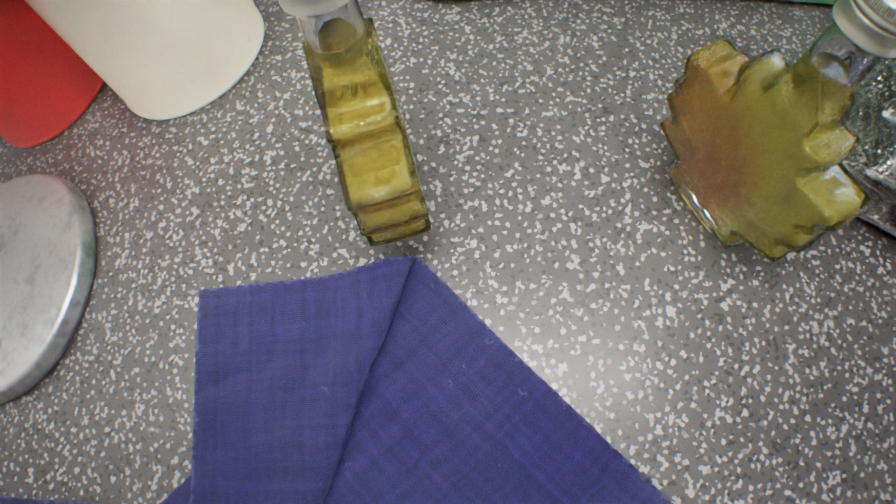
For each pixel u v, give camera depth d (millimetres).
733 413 174
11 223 218
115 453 182
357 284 197
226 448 179
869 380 172
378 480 174
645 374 183
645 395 180
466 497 170
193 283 211
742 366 181
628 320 192
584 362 187
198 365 195
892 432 163
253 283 209
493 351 190
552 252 205
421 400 185
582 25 254
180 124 247
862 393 171
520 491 170
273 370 192
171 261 216
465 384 186
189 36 210
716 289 194
